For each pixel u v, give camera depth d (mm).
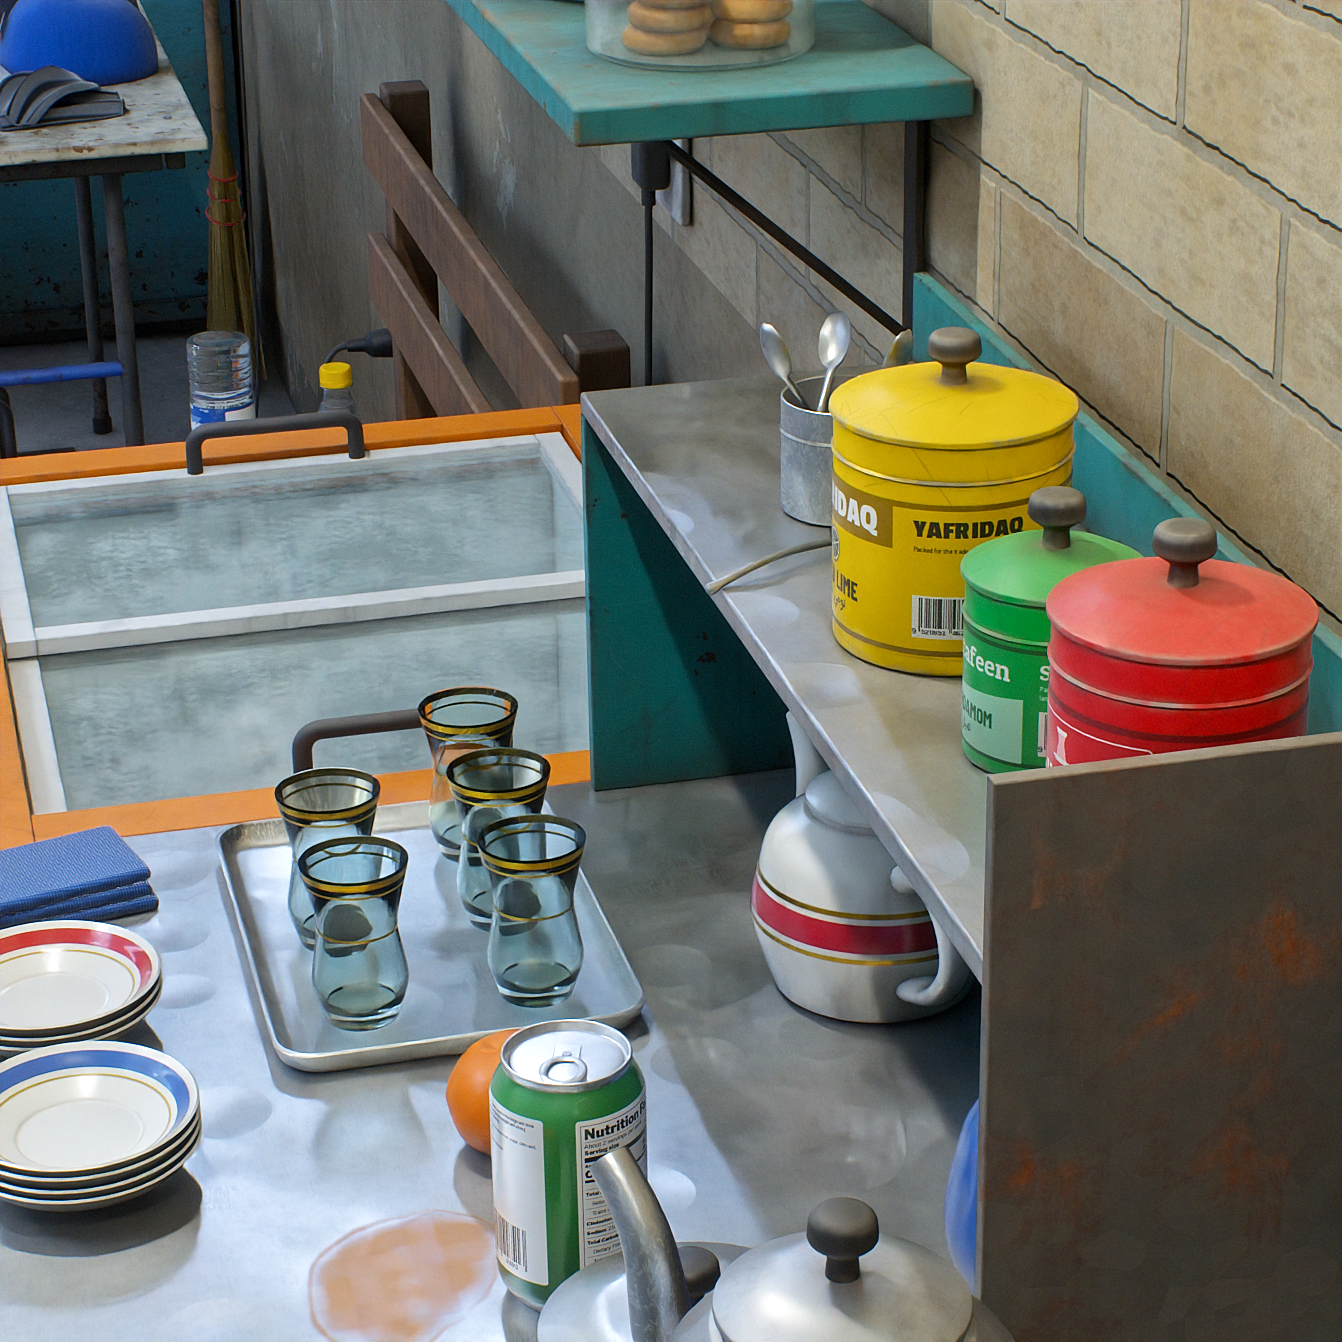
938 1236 1472
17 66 4025
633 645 1864
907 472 1413
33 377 3932
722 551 1588
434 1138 1554
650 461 1705
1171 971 1175
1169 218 1597
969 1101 1577
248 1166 1535
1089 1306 1223
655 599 1857
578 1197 1387
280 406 5183
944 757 1372
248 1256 1466
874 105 1829
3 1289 1446
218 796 1943
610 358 2643
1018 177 1800
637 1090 1392
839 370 1835
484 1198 1506
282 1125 1567
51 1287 1447
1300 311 1461
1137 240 1641
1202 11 1530
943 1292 996
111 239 3903
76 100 3911
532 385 2729
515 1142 1385
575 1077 1378
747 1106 1576
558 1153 1378
